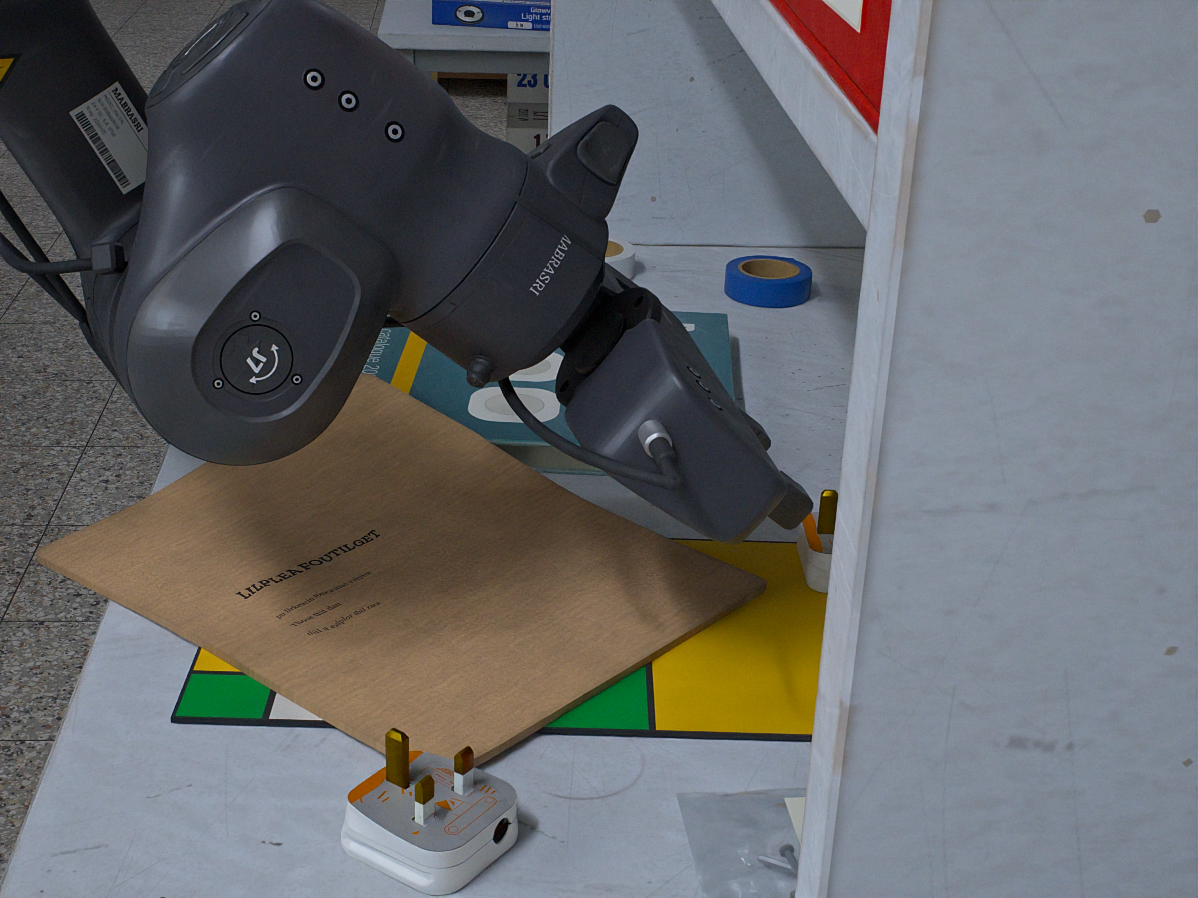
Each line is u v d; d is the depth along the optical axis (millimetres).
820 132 316
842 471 259
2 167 4555
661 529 861
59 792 648
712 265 1239
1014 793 267
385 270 660
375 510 848
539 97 3536
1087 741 264
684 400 665
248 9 644
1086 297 232
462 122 684
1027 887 276
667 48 1213
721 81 1226
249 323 639
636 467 643
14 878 602
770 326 1130
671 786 666
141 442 3035
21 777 2136
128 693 710
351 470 876
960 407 238
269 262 635
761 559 829
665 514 877
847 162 293
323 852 622
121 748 675
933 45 216
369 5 6786
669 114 1233
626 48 1211
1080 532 248
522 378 985
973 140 222
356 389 934
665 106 1231
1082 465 243
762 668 740
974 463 242
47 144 716
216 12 6547
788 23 353
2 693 2303
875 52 273
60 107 712
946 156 223
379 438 899
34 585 2567
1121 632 256
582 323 780
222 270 634
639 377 680
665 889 610
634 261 1206
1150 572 252
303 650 731
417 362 1001
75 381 3271
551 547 824
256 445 661
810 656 750
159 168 651
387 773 629
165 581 784
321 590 778
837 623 262
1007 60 218
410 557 810
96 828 629
